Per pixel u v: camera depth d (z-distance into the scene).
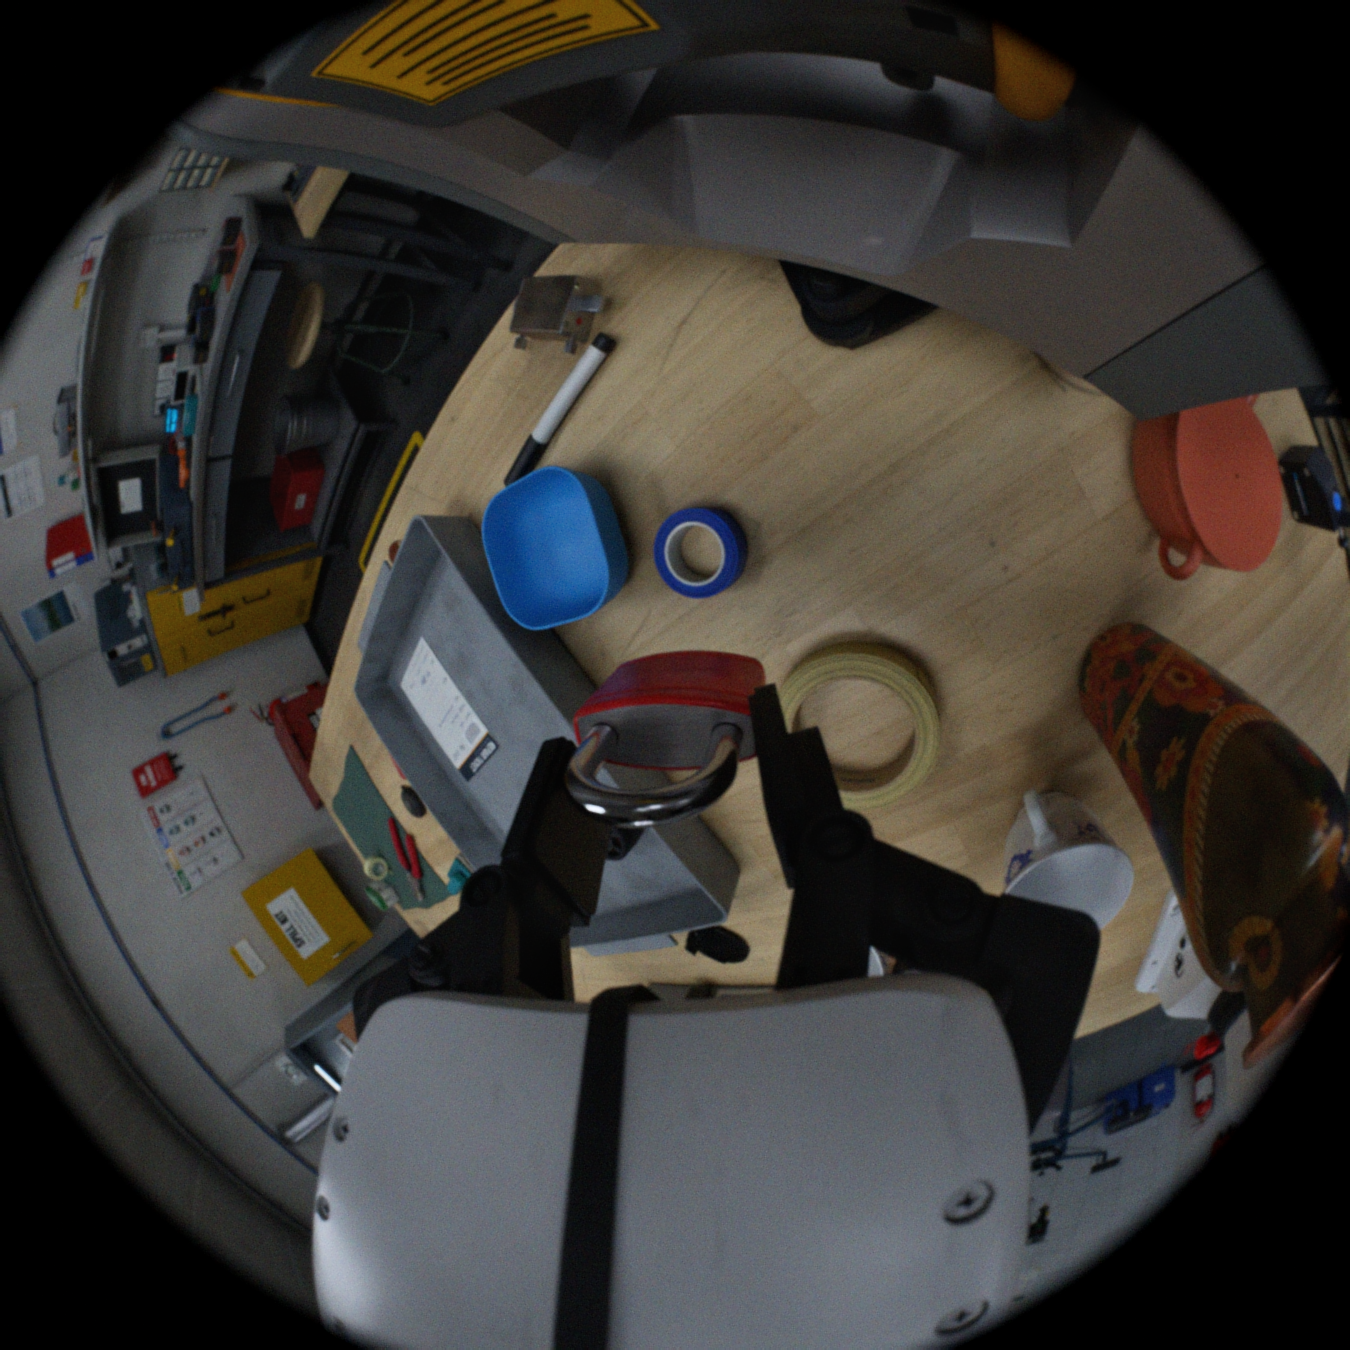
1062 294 0.052
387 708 0.503
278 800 2.040
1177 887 0.066
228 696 2.019
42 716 0.807
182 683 1.780
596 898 0.104
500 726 0.430
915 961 0.058
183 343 0.659
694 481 0.262
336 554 2.156
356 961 1.919
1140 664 0.125
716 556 0.273
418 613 0.435
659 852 0.386
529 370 0.283
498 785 0.471
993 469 0.179
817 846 0.068
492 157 0.067
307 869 1.804
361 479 1.815
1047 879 0.201
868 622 0.243
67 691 1.025
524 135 0.062
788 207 0.090
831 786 0.082
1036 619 0.192
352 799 0.813
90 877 0.832
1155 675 0.112
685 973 0.453
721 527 0.246
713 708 0.115
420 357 1.387
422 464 0.368
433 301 1.261
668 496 0.273
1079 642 0.181
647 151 0.078
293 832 2.029
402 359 1.435
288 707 1.949
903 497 0.209
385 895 0.898
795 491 0.236
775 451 0.233
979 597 0.206
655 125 0.068
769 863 0.337
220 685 1.996
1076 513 0.161
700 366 0.231
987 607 0.205
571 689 0.329
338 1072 1.352
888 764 0.264
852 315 0.156
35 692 0.763
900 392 0.188
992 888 0.250
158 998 0.858
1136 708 0.118
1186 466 0.085
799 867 0.064
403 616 0.427
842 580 0.242
